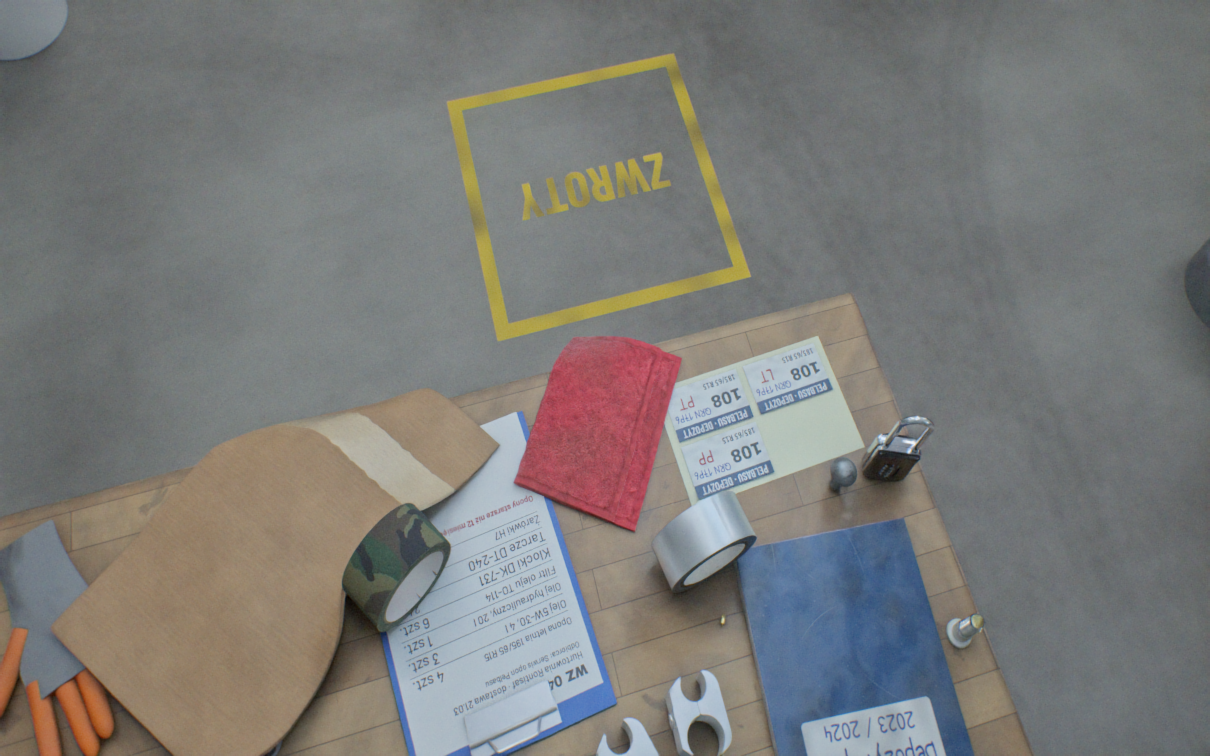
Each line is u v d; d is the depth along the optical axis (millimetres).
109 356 2063
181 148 2299
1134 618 1916
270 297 2139
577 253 2220
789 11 2567
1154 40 2577
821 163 2358
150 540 997
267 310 2125
